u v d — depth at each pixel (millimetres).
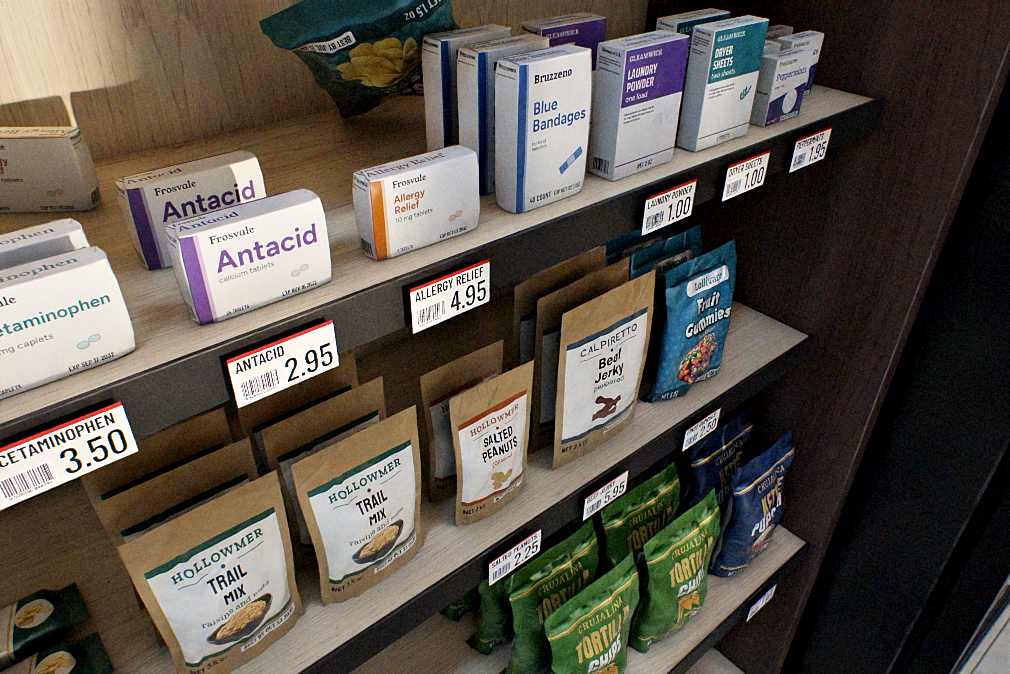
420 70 616
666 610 886
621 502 901
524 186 526
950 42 715
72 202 524
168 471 513
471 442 630
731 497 993
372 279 455
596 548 872
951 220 795
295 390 612
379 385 610
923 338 912
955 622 1022
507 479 677
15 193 517
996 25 682
